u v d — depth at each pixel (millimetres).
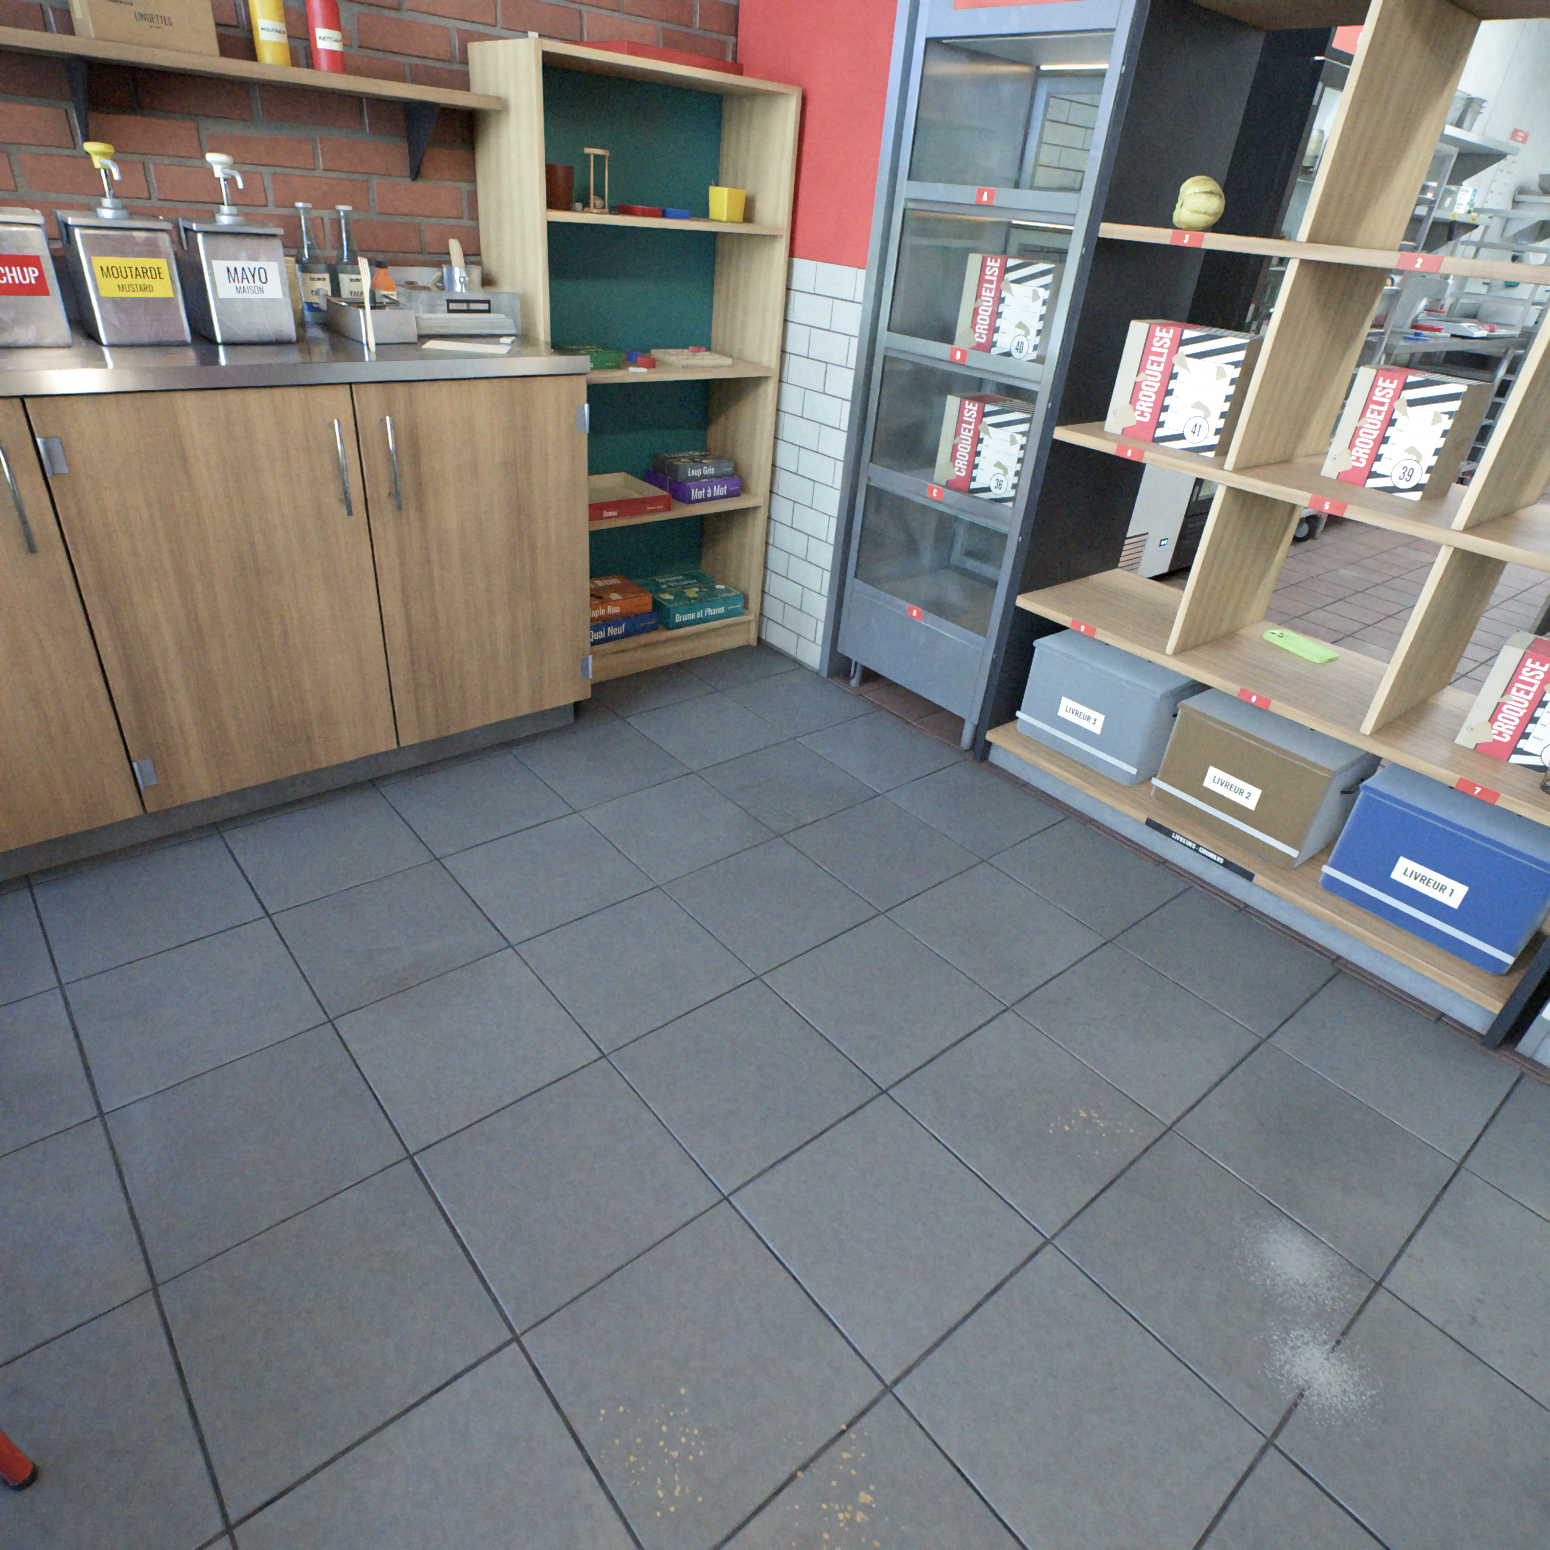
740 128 2526
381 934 1817
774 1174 1445
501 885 1970
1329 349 1915
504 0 2140
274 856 1988
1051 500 2244
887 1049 1677
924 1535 1069
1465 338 4972
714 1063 1618
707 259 2723
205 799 2037
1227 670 2036
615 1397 1163
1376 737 1818
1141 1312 1310
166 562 1727
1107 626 2199
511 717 2348
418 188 2195
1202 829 2191
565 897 1955
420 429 1908
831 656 2910
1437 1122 1640
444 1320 1223
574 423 2112
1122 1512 1104
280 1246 1287
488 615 2185
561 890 1973
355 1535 1026
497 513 2090
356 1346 1188
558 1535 1041
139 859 1944
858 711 2774
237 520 1770
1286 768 2014
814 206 2468
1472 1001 1833
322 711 2035
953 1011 1769
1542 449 1716
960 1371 1223
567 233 2442
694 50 2453
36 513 1575
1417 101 1710
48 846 1881
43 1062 1507
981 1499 1106
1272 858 2091
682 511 2693
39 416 1523
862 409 2547
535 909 1915
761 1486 1096
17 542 1576
